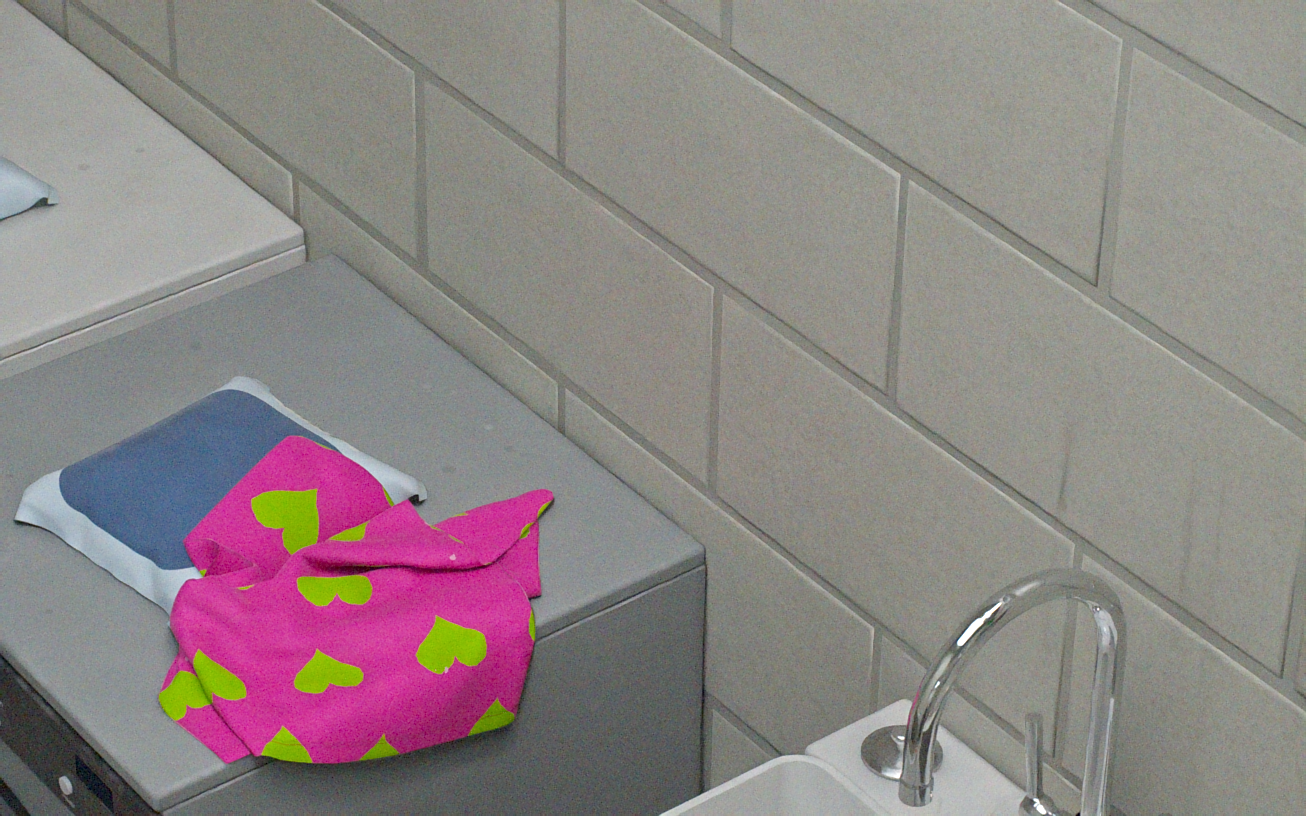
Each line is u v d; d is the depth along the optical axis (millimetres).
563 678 3429
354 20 3672
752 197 3220
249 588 3343
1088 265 2884
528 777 3463
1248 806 2952
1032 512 3053
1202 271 2781
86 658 3327
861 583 3286
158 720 3260
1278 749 2898
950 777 3194
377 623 3340
